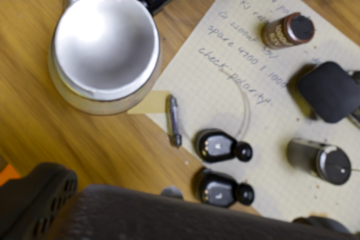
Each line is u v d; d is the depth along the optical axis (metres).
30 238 0.058
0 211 0.059
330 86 0.204
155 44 0.109
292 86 0.221
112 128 0.195
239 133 0.206
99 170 0.187
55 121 0.191
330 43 0.237
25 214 0.060
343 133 0.217
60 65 0.102
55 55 0.113
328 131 0.216
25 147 0.184
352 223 0.200
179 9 0.226
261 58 0.224
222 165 0.198
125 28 0.112
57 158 0.185
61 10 0.212
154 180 0.190
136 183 0.188
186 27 0.223
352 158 0.213
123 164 0.190
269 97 0.216
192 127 0.202
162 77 0.208
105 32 0.111
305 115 0.217
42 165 0.080
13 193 0.065
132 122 0.198
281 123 0.212
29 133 0.186
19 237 0.054
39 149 0.185
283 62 0.226
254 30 0.230
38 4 0.210
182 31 0.221
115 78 0.105
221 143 0.188
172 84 0.208
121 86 0.103
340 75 0.204
